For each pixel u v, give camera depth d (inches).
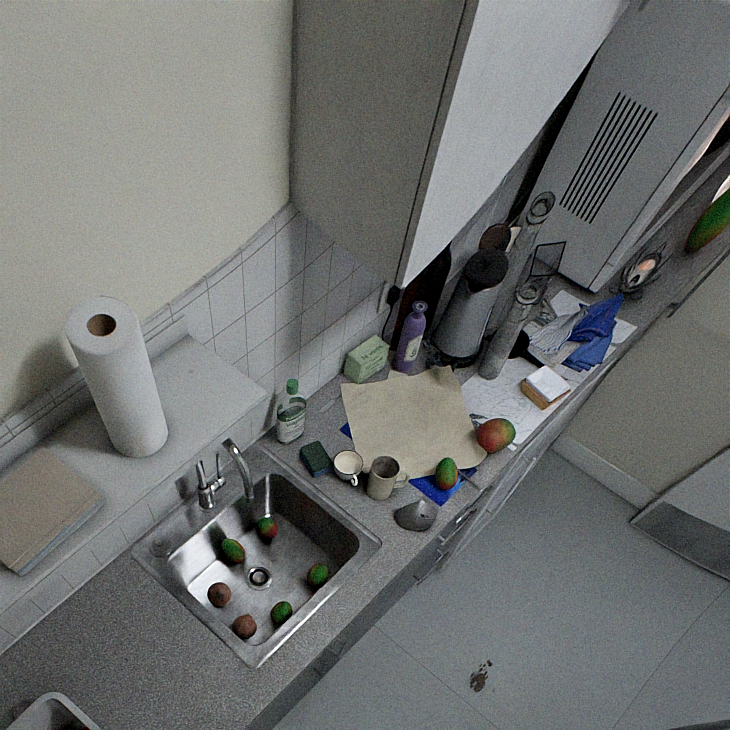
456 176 33.90
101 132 28.86
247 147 34.76
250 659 49.40
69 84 27.66
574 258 63.24
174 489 52.37
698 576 93.16
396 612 90.24
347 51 32.83
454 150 32.41
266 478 56.44
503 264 53.77
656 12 56.62
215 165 33.59
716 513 85.77
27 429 34.10
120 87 28.98
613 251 61.50
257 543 61.04
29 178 27.51
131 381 29.26
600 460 96.02
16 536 32.01
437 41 30.04
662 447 88.17
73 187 28.72
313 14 33.62
